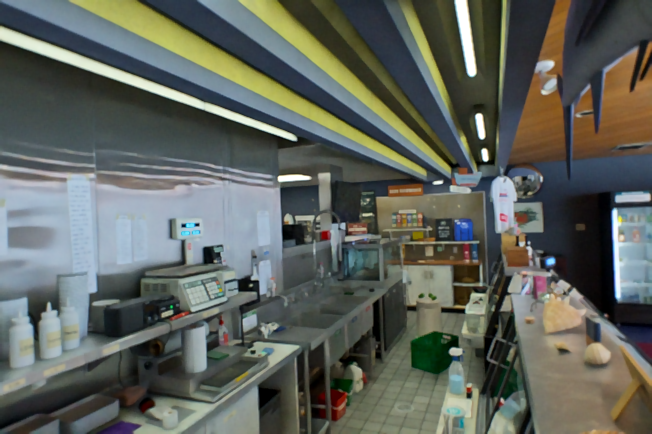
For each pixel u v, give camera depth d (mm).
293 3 1655
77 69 2007
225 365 2323
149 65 1345
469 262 6987
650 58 949
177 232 2507
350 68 2416
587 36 1189
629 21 890
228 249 3086
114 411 1872
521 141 5150
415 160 4098
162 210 2487
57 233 1884
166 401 2047
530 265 3534
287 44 1387
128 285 2237
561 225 6813
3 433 1588
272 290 3557
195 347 2138
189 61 1515
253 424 2279
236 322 3081
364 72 2494
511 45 1302
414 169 5827
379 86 2780
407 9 1294
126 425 1805
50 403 1826
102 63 1781
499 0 1697
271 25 1286
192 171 2750
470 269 7361
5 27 1427
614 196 5914
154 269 2412
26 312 1548
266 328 3154
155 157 2451
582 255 6704
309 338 3023
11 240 1704
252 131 3462
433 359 4494
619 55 1128
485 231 7265
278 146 3858
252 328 3243
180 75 1468
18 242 1729
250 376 2289
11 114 1722
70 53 1646
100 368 2061
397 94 2635
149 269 2377
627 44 1001
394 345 5517
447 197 7508
